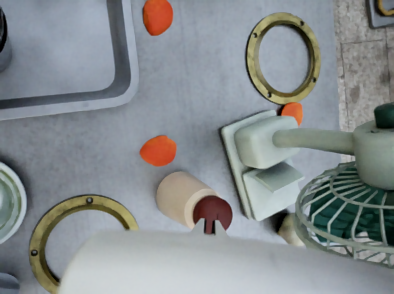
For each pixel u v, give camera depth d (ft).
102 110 1.220
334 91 1.621
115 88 1.209
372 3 4.859
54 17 1.129
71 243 1.218
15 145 1.121
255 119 1.405
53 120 1.160
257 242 0.204
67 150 1.186
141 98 1.270
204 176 1.397
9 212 1.100
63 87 1.160
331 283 0.170
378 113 0.782
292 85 1.524
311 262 0.184
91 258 0.179
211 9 1.344
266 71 1.466
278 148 1.263
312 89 1.556
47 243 1.187
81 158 1.206
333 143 0.967
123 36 1.154
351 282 0.173
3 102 1.084
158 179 1.323
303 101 1.555
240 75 1.420
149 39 1.261
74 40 1.159
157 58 1.279
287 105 1.487
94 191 1.234
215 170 1.414
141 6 1.239
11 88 1.099
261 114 1.421
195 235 0.206
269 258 0.182
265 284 0.167
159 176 1.323
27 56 1.109
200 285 0.167
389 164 0.741
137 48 1.247
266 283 0.167
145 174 1.301
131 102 1.257
